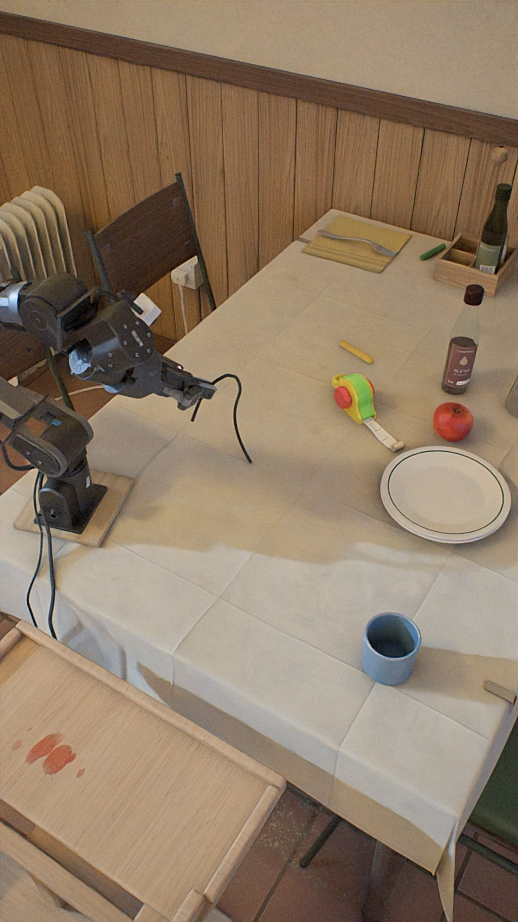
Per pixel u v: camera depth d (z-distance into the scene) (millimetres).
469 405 1419
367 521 1227
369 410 1381
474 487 1256
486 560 1171
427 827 957
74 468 1173
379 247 1788
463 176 1768
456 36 1595
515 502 1253
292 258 1779
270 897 1540
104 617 1111
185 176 2190
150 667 1113
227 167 2095
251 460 1316
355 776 983
